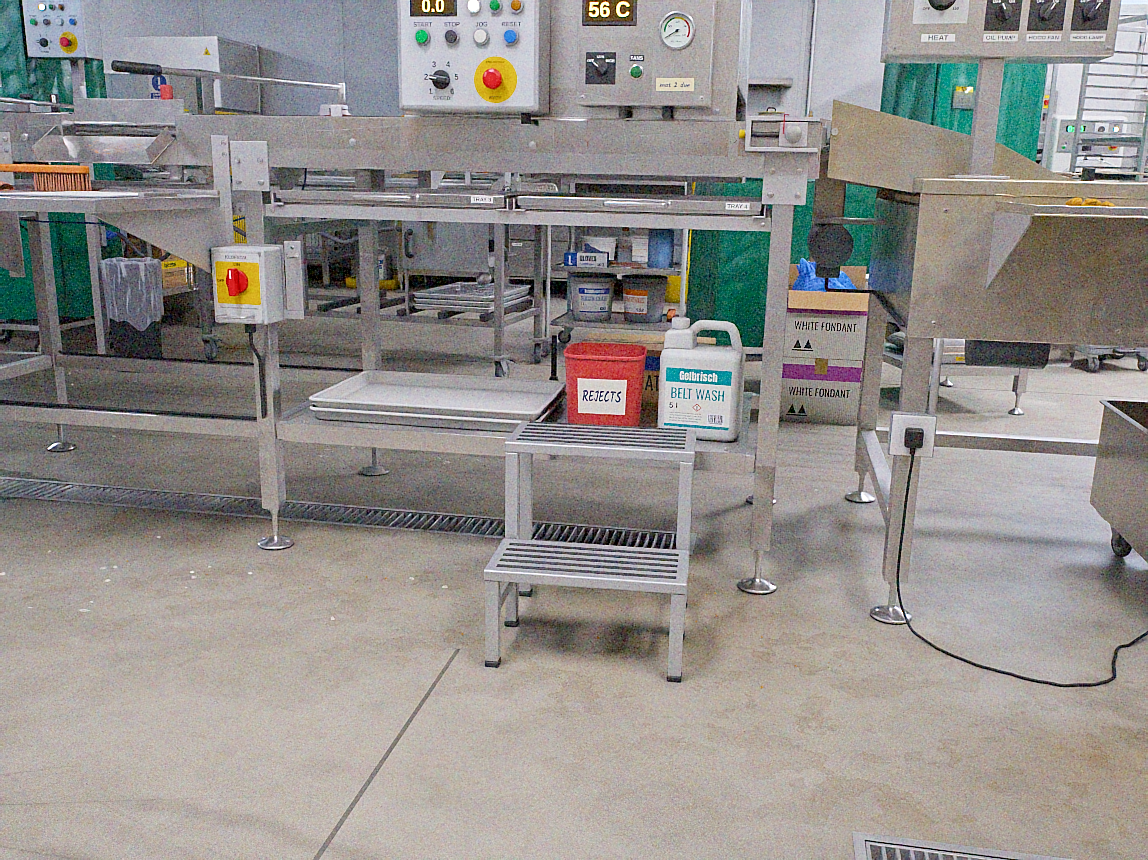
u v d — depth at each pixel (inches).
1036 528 112.37
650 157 86.08
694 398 94.20
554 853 56.92
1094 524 114.12
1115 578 98.55
